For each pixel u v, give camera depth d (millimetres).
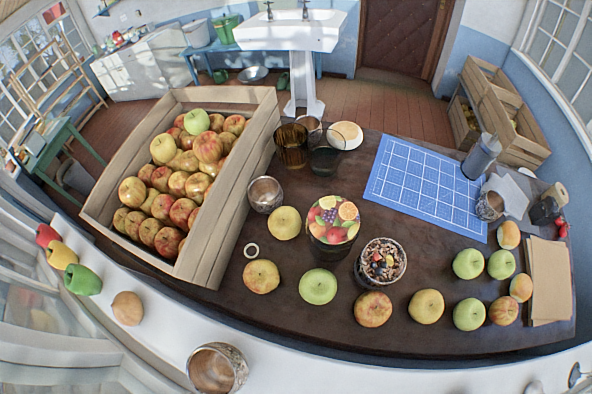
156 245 389
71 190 1644
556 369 129
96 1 1348
